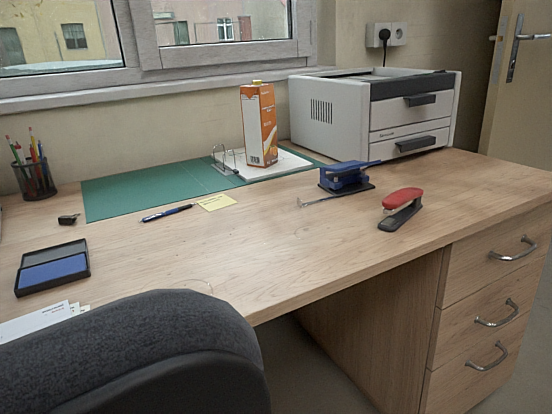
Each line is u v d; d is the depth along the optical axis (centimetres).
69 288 59.0
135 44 110.7
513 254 89.4
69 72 107.2
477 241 78.9
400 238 68.2
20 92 100.8
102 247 70.7
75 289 58.7
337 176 91.0
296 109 122.9
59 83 104.5
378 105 96.7
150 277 60.8
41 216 85.6
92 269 63.8
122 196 93.8
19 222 83.1
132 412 18.4
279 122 135.2
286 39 135.1
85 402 16.9
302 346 143.5
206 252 67.2
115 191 97.3
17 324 51.1
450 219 74.0
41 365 17.6
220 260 64.5
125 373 18.4
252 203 86.2
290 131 130.2
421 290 85.3
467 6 161.4
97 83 109.2
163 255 67.0
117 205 88.6
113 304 21.5
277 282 57.9
